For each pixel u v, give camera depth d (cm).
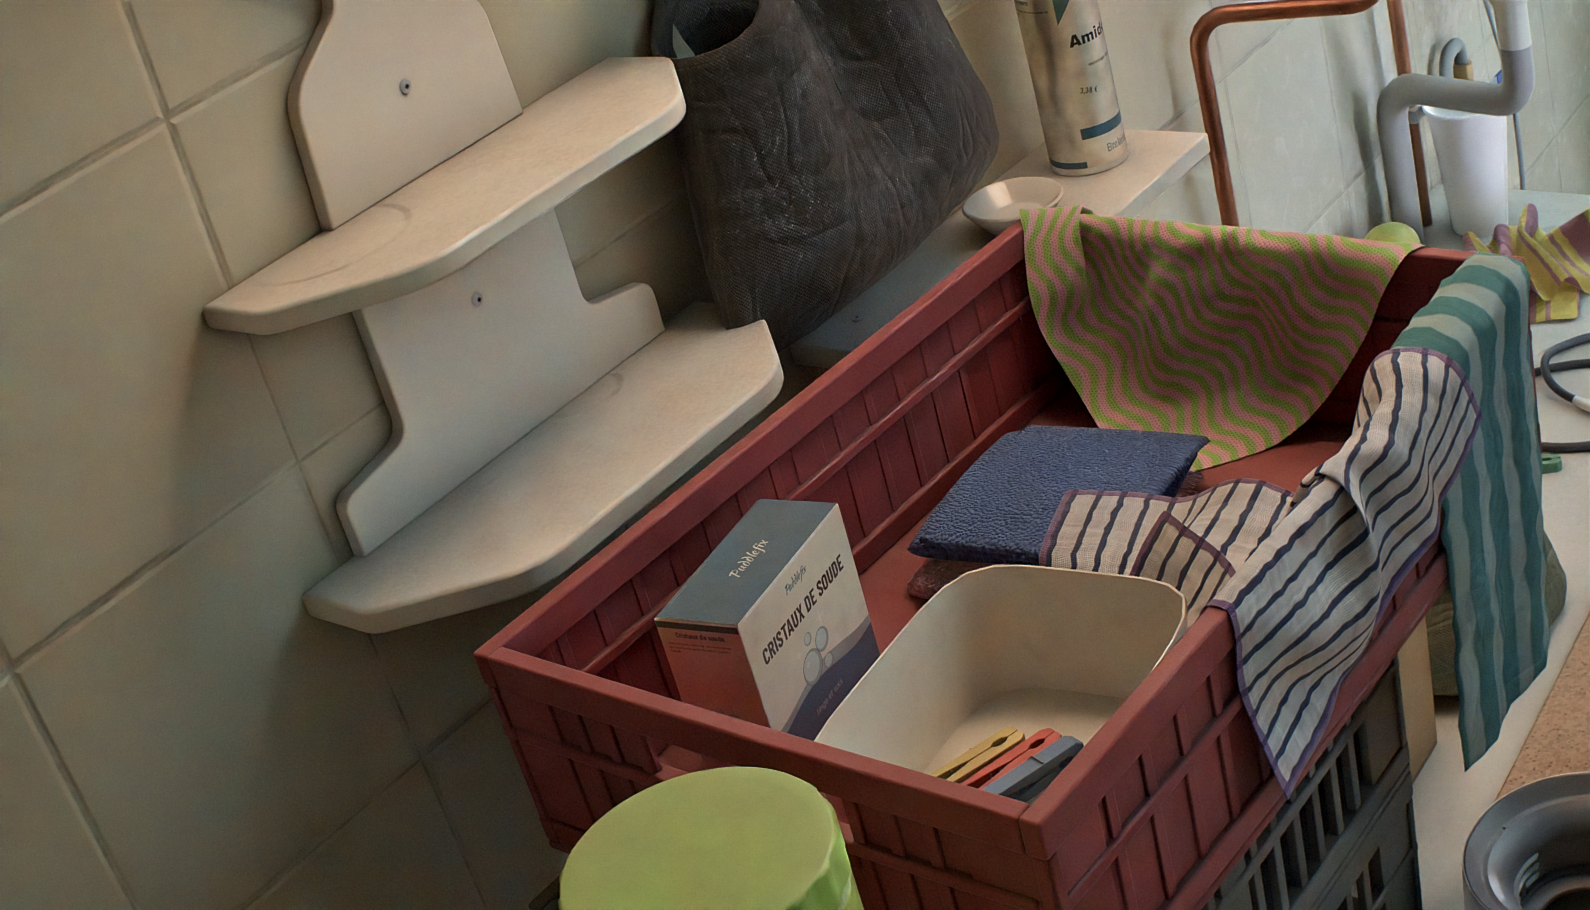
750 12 128.9
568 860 75.4
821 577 107.1
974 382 129.4
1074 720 105.0
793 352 139.5
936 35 133.8
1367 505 98.0
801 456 117.8
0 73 92.9
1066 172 152.4
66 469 98.5
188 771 106.2
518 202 104.4
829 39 130.9
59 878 100.4
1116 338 130.4
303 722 111.8
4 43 92.8
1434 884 129.1
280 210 106.7
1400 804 117.1
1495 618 112.1
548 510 111.9
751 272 125.3
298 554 110.3
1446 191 206.3
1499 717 114.8
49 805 99.6
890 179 132.3
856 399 120.9
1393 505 99.3
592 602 106.5
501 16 116.6
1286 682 94.5
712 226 124.5
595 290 125.2
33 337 96.2
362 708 115.0
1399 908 120.1
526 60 118.6
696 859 73.7
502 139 114.3
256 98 104.5
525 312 119.4
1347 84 200.4
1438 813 134.9
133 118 99.0
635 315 126.3
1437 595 106.7
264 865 110.7
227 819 108.4
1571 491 163.1
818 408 117.9
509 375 119.0
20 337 95.6
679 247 130.3
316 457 110.5
